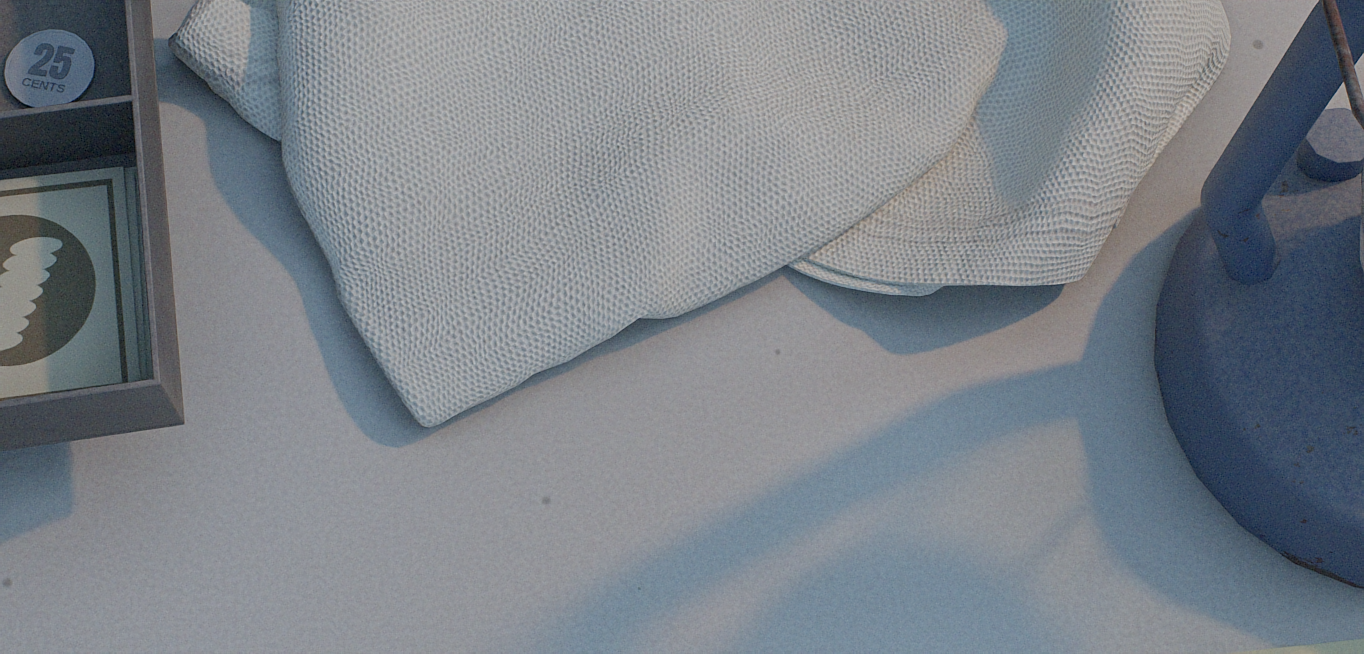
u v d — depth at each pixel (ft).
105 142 1.748
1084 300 1.865
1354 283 1.695
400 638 1.731
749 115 1.841
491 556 1.759
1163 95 1.811
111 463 1.778
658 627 1.741
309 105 1.816
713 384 1.823
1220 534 1.788
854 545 1.773
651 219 1.796
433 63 1.850
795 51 1.909
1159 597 1.766
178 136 1.895
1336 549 1.719
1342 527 1.686
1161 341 1.815
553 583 1.752
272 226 1.865
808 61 1.904
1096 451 1.812
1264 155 1.530
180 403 1.685
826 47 1.914
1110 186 1.801
